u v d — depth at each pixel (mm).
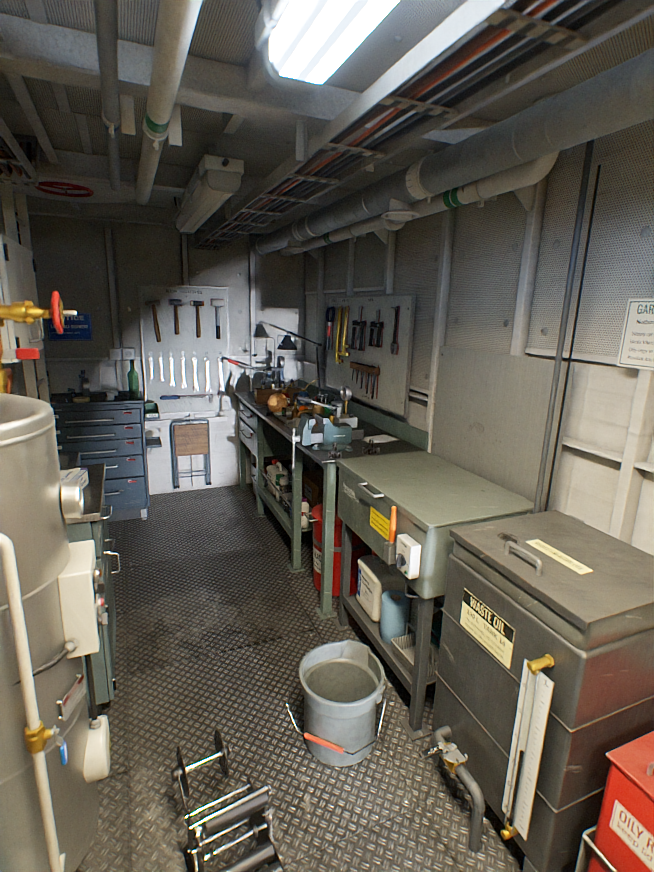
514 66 911
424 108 1070
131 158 2185
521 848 1370
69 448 3366
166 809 1574
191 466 4230
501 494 1925
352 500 2199
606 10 738
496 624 1396
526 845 1349
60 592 1082
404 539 1723
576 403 1773
